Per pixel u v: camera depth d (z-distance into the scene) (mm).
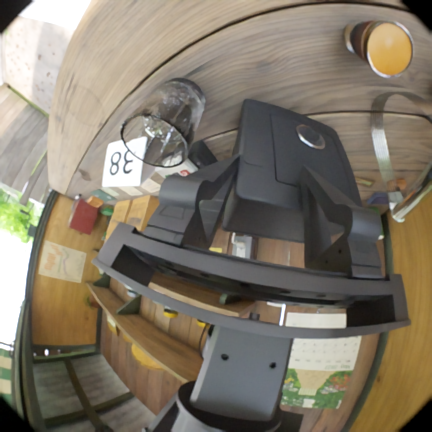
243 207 122
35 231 530
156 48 97
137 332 491
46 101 624
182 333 541
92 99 152
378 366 132
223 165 93
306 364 286
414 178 146
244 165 114
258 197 105
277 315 415
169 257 51
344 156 137
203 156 246
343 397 146
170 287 489
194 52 105
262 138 127
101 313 902
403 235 209
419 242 144
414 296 124
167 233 57
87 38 57
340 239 52
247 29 74
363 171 209
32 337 312
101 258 50
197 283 69
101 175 417
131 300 679
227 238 629
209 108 183
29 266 468
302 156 125
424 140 75
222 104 174
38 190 855
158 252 52
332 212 61
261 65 111
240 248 531
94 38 62
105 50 83
